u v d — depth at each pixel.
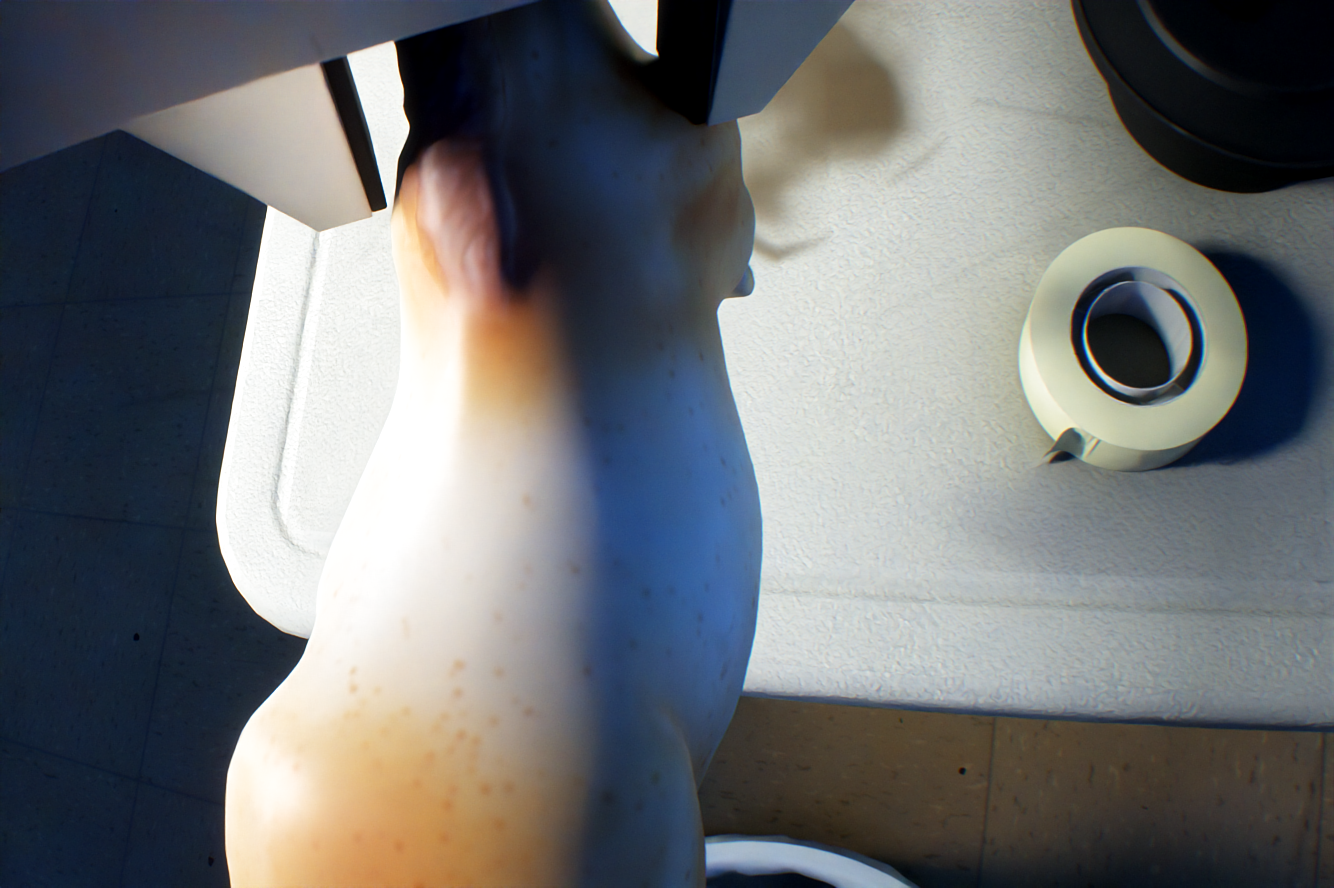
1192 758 0.658
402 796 0.086
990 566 0.218
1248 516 0.186
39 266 1.567
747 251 0.129
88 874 1.199
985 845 0.734
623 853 0.080
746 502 0.103
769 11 0.093
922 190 0.251
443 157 0.100
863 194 0.260
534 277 0.099
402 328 0.116
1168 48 0.185
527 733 0.085
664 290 0.102
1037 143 0.236
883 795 0.794
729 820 0.858
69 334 1.486
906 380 0.241
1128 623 0.196
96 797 1.227
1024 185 0.235
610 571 0.091
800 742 0.846
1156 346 0.207
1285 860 0.590
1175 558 0.193
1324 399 0.180
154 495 1.316
